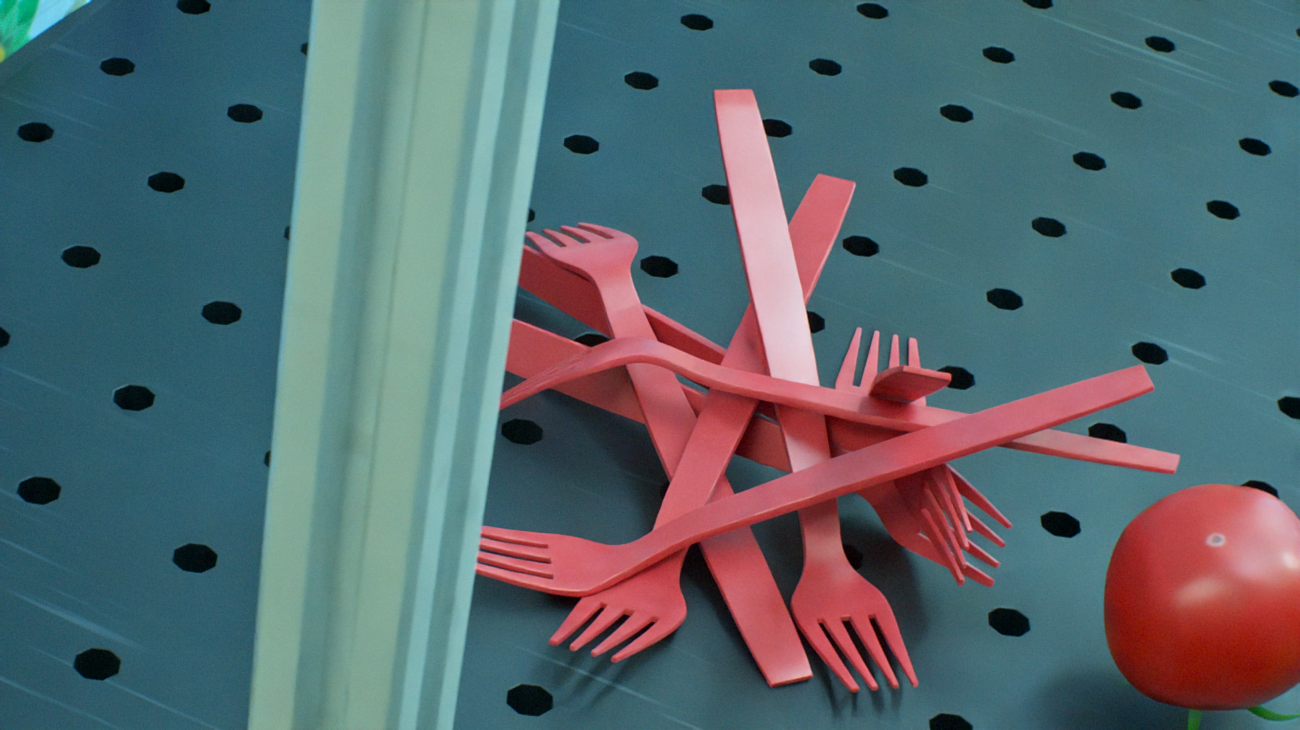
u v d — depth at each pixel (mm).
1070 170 1014
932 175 998
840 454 838
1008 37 1085
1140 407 906
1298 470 891
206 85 980
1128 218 994
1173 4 1127
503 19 294
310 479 332
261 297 887
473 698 759
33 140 952
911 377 732
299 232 314
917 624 808
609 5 1061
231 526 800
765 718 769
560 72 1018
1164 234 989
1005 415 798
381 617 338
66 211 909
